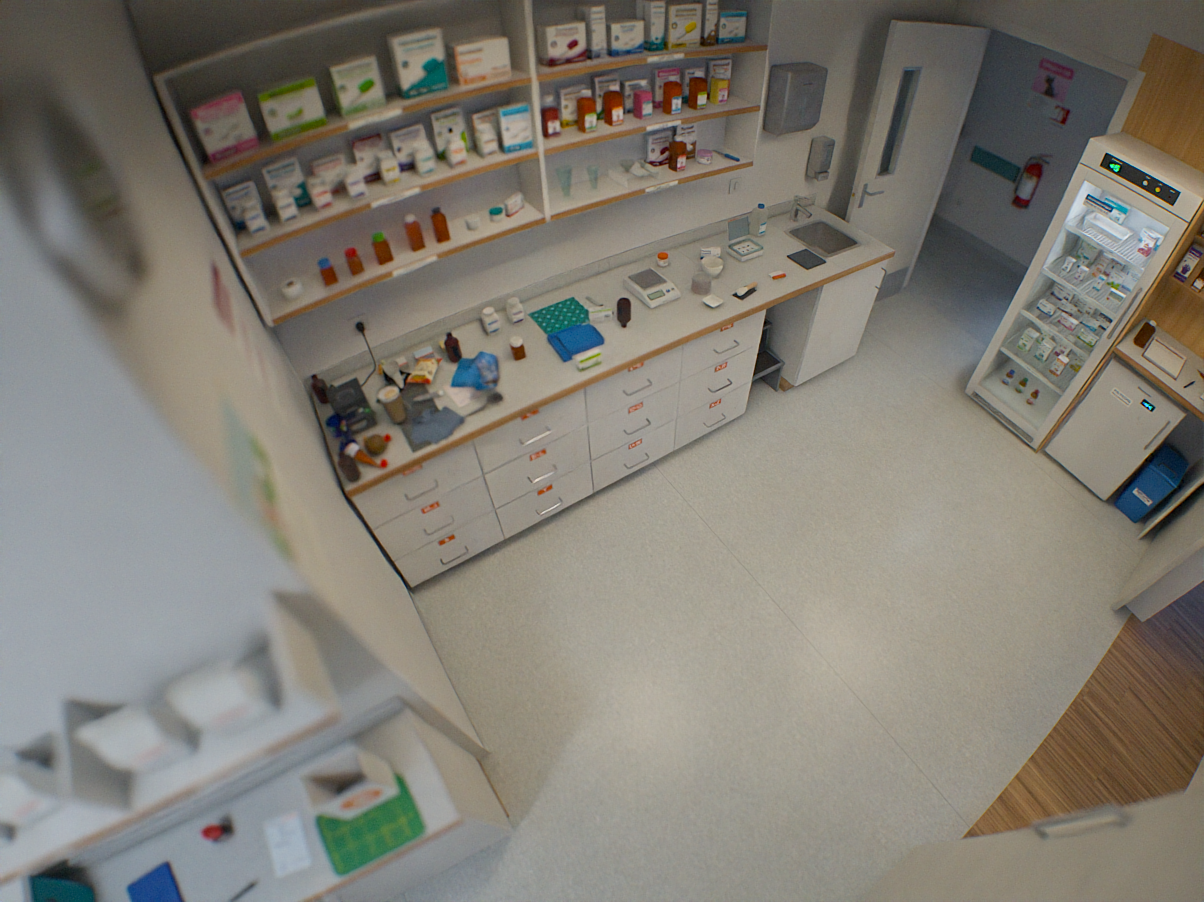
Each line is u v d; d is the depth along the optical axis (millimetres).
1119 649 2281
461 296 2359
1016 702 2177
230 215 1578
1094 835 931
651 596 2592
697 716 2235
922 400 3393
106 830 703
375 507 2039
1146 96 2050
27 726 696
